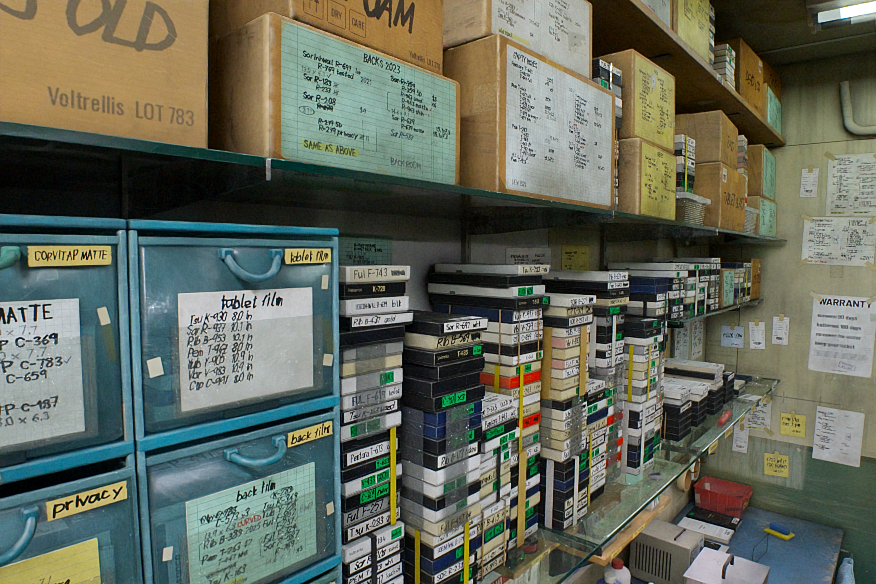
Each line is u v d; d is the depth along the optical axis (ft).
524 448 3.000
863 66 6.292
